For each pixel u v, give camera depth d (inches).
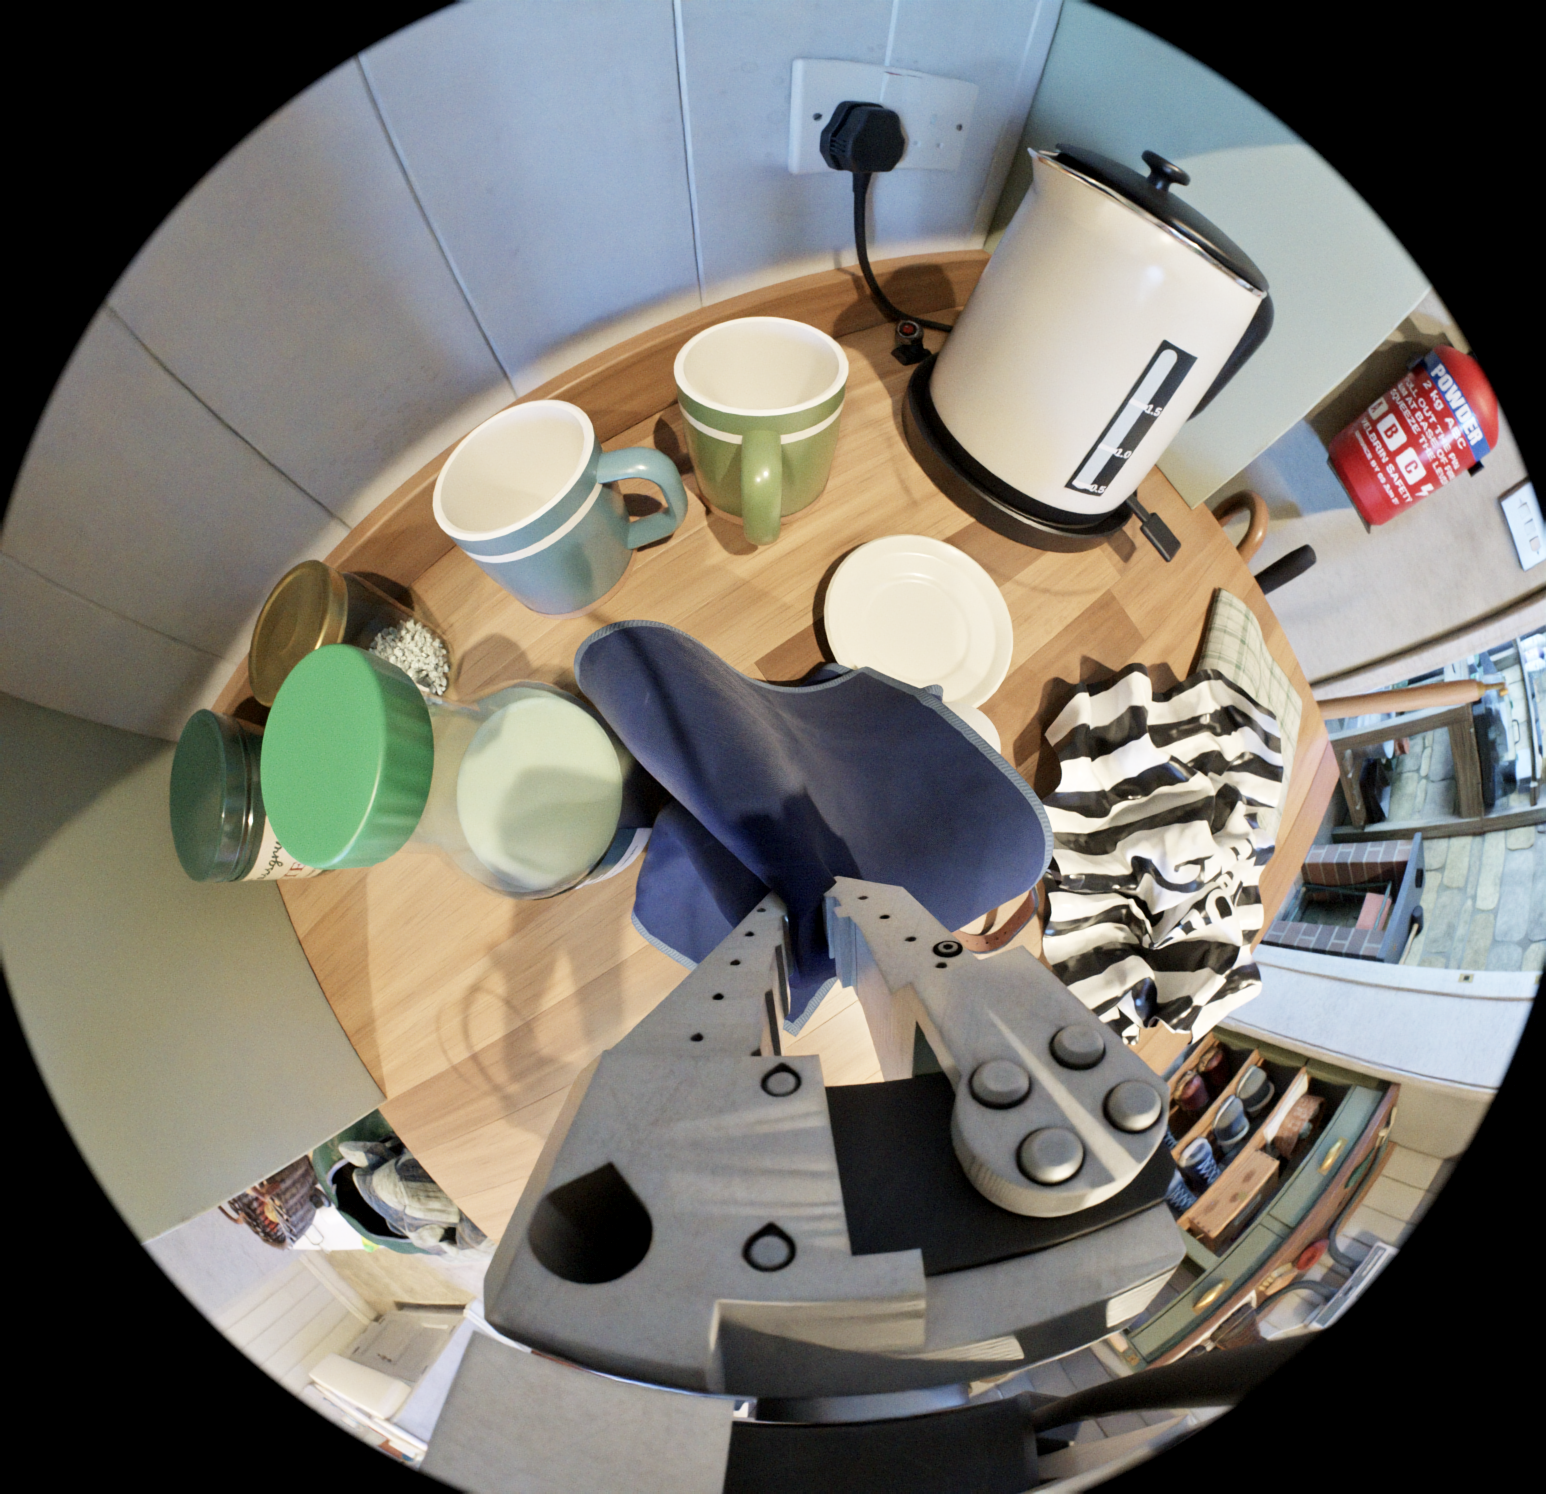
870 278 9.10
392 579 9.51
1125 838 8.42
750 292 9.04
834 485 10.65
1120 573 10.53
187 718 6.55
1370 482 6.47
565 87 1.98
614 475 7.09
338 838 2.53
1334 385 3.68
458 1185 7.76
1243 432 7.50
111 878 2.97
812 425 7.35
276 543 6.35
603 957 8.99
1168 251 2.91
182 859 4.86
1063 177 2.85
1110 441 7.02
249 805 5.83
